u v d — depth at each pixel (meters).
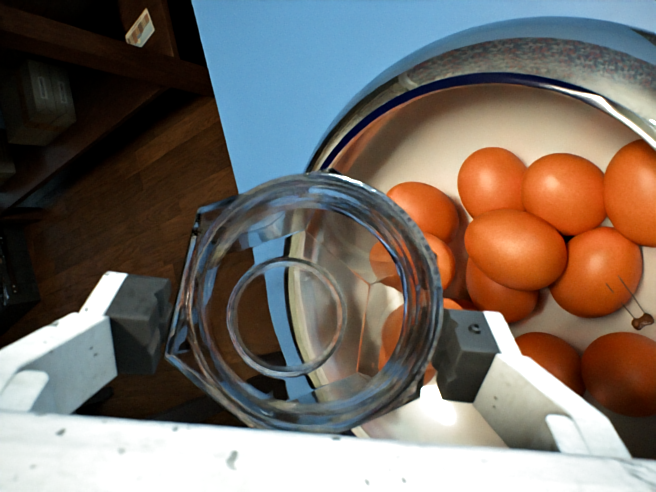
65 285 2.401
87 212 2.227
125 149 2.009
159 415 1.010
